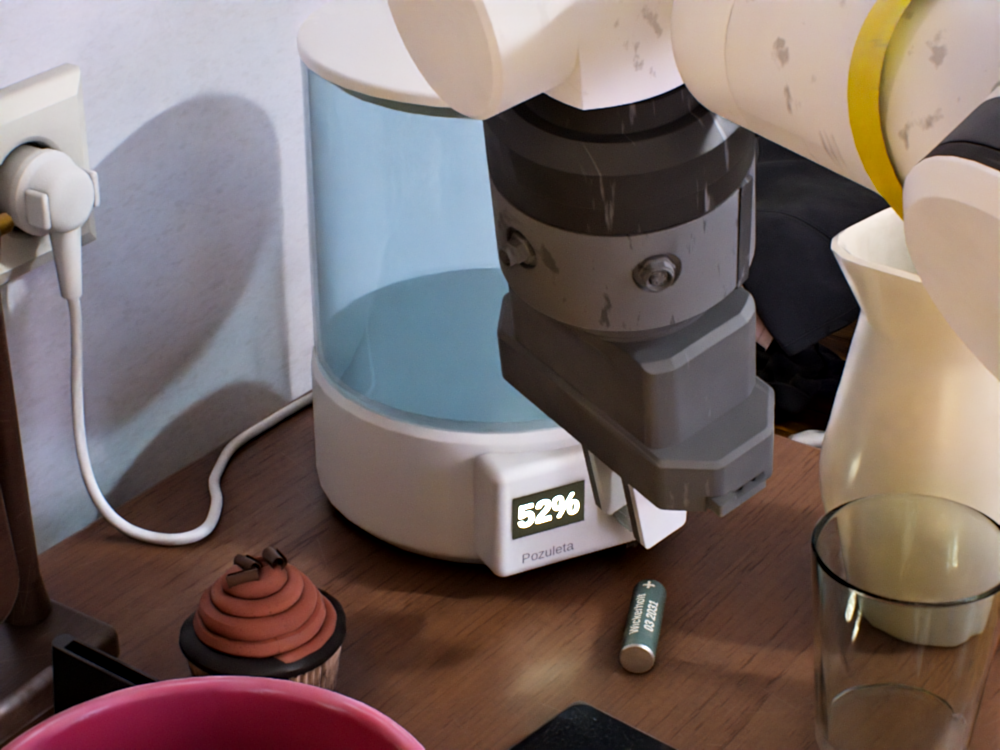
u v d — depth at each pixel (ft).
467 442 2.842
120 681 2.167
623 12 1.962
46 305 3.029
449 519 2.904
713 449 2.338
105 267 3.112
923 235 1.339
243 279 3.390
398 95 2.636
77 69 2.909
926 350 2.587
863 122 1.586
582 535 2.903
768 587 2.927
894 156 1.573
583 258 2.161
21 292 2.980
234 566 2.630
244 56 3.241
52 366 3.075
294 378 3.578
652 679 2.738
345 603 2.900
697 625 2.847
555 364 2.436
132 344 3.209
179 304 3.276
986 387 2.582
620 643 2.811
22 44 2.848
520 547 2.861
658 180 2.083
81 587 2.936
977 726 2.637
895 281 2.569
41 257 2.932
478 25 1.900
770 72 1.697
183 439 3.375
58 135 2.889
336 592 2.924
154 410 3.295
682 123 2.087
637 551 3.013
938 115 1.519
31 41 2.860
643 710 2.678
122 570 2.975
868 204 8.499
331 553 3.013
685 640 2.815
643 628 2.758
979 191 1.239
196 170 3.222
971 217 1.257
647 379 2.270
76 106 2.902
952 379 2.586
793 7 1.672
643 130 2.084
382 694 2.713
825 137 1.669
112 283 3.134
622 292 2.185
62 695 2.230
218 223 3.300
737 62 1.734
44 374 3.065
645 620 2.774
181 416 3.355
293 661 2.573
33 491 3.113
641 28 1.988
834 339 9.916
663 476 2.343
